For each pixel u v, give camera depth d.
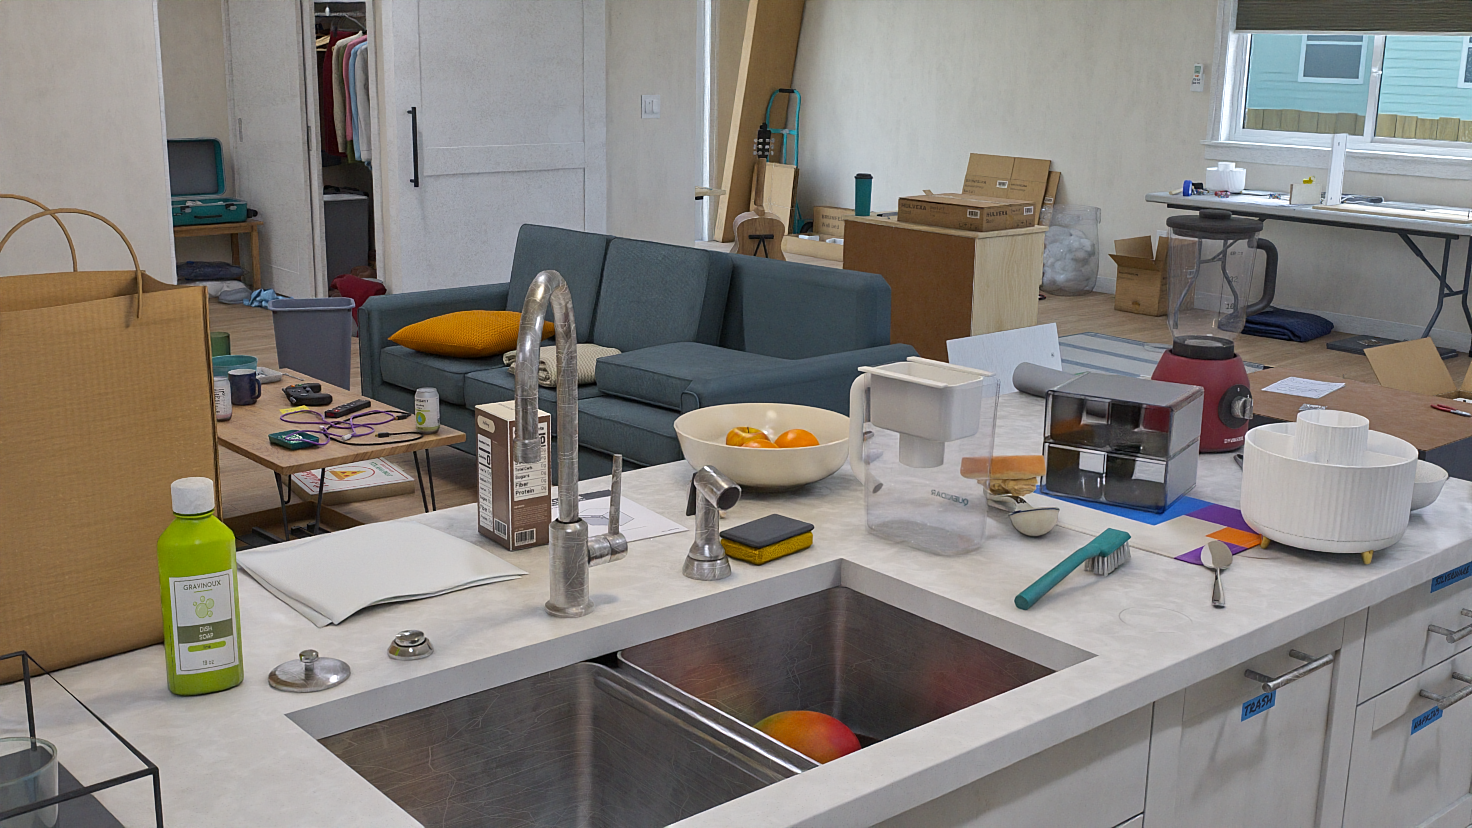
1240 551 1.964
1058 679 1.564
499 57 6.965
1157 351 7.856
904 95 10.825
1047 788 1.544
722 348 4.744
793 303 4.813
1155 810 1.690
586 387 4.772
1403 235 7.774
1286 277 8.769
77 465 1.515
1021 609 1.754
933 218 6.441
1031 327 6.551
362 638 1.637
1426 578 1.974
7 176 5.762
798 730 1.780
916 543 1.978
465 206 6.999
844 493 2.189
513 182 7.140
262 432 4.265
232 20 9.046
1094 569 1.876
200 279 8.958
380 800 1.293
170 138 8.937
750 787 1.490
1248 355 7.853
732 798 1.513
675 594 1.782
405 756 1.551
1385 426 5.195
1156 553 1.953
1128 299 9.028
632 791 1.646
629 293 5.206
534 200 7.234
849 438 2.055
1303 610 1.774
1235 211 8.162
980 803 1.474
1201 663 1.647
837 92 11.332
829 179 11.529
